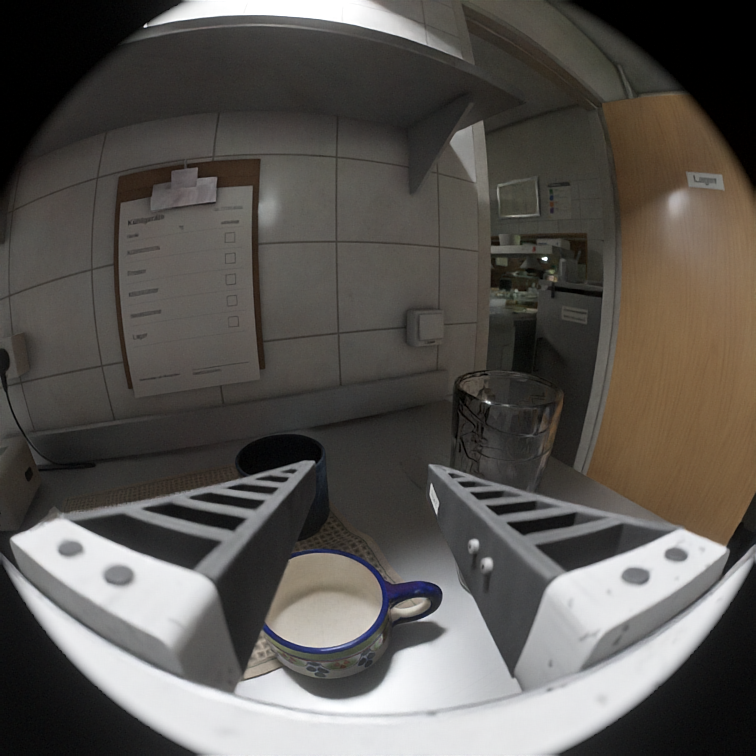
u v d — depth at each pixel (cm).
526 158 195.3
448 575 23.8
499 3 40.9
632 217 81.3
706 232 54.2
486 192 57.6
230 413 46.2
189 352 41.5
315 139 41.1
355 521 31.4
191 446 44.4
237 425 47.1
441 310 56.6
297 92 31.7
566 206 178.4
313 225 45.7
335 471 40.5
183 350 41.0
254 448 30.0
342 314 51.8
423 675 14.5
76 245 28.9
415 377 59.5
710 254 55.4
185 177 32.8
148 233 33.9
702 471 65.5
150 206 32.7
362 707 12.0
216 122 33.3
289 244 45.0
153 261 35.5
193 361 42.1
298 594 20.2
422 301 57.8
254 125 36.2
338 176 44.8
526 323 173.7
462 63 25.5
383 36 20.8
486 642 16.6
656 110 49.8
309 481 9.5
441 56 24.2
